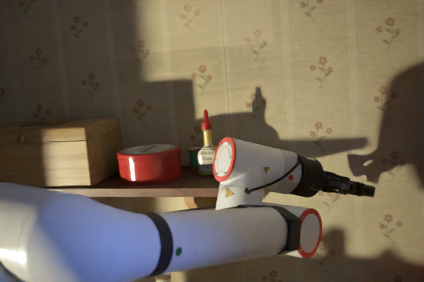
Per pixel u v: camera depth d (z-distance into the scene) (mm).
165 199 1321
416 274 1183
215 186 1077
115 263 618
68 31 1320
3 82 1395
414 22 1102
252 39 1199
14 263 635
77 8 1304
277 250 866
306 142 1203
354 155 1178
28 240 617
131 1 1263
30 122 1315
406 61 1118
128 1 1265
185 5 1229
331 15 1145
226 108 1241
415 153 1143
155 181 1141
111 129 1255
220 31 1216
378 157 1165
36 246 612
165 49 1259
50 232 612
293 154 1036
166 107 1281
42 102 1372
